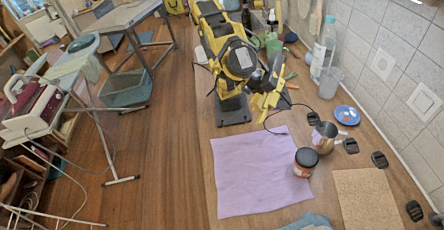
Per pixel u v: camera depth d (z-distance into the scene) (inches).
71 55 46.59
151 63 104.41
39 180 51.23
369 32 21.76
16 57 53.20
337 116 26.23
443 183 16.47
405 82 18.78
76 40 49.21
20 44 51.72
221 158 23.09
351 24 24.46
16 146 49.68
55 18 135.33
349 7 23.68
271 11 31.14
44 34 147.03
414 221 17.25
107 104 77.89
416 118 18.49
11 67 46.93
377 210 18.38
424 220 17.28
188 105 80.17
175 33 128.59
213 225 18.42
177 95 84.70
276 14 39.83
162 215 52.19
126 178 58.58
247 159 22.98
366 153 22.76
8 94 24.04
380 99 23.26
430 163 17.75
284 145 23.96
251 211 19.09
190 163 62.75
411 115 19.07
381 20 19.36
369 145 23.45
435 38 14.05
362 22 22.34
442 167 16.36
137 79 95.24
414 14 15.23
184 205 54.02
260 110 18.29
